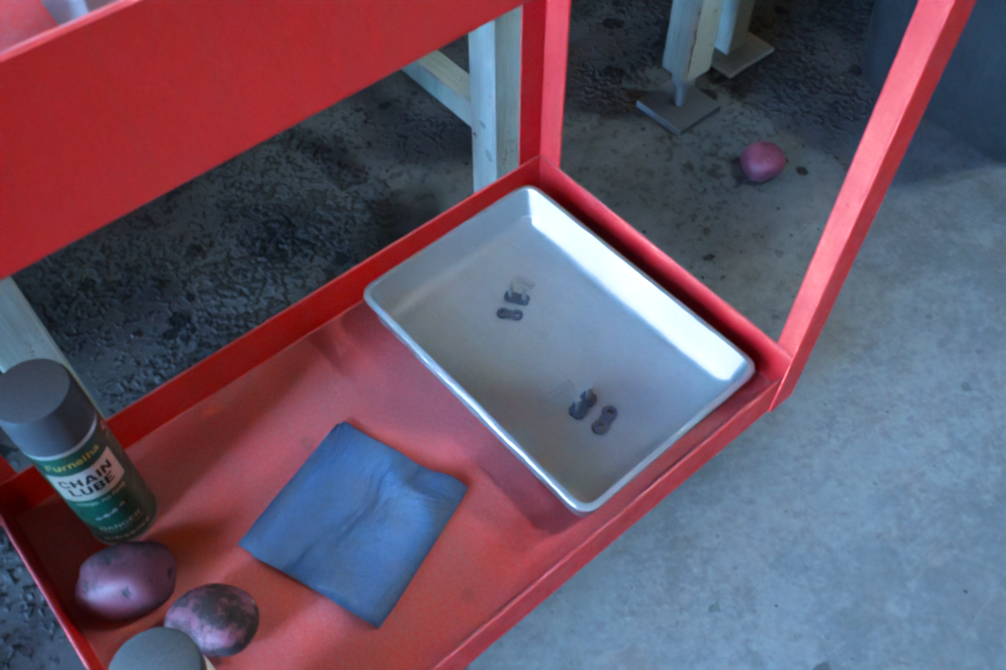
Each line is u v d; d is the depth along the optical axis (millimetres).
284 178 1349
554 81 1017
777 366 977
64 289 1234
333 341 1032
